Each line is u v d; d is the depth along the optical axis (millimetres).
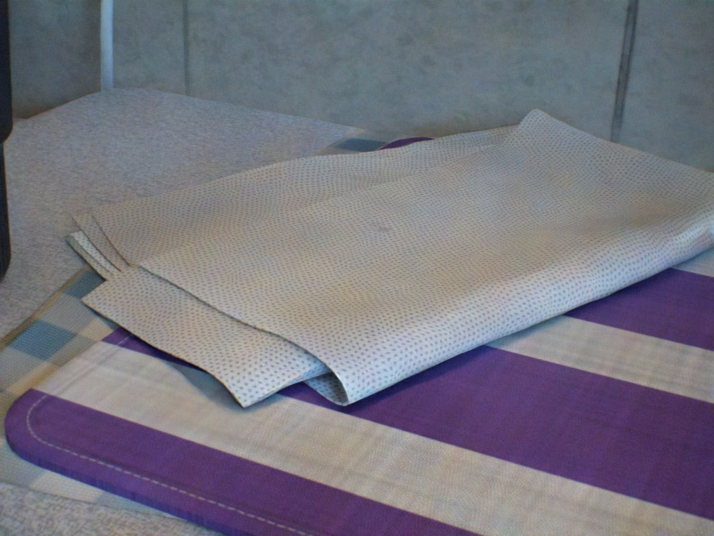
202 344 331
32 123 542
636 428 313
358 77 601
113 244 403
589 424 314
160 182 478
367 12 584
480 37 563
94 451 293
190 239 404
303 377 319
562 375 337
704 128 531
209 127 546
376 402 320
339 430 306
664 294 390
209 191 441
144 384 324
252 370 315
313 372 321
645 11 523
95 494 281
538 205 437
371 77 598
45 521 273
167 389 322
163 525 273
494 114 575
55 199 457
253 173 453
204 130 542
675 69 527
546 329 363
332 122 619
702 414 320
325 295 358
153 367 332
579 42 542
